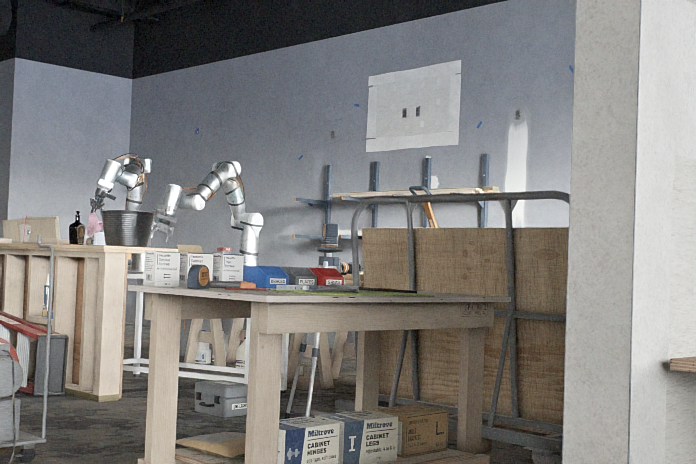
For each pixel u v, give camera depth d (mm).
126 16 12136
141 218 6042
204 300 3185
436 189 9000
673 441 1619
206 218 11855
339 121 10215
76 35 12680
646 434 1554
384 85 9760
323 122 10396
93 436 4710
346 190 10085
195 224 12016
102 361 5831
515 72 8592
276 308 2647
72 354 6339
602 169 1574
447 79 9160
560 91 8241
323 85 10426
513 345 3771
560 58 8258
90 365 6014
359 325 2873
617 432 1531
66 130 12581
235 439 3046
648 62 1556
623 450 1522
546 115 8331
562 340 3638
